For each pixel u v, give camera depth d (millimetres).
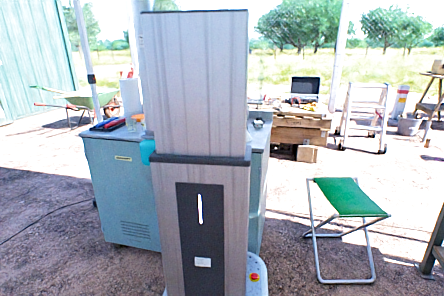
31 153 3109
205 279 760
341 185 1459
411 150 3089
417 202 2064
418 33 27119
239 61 536
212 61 543
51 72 5201
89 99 3704
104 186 1407
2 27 4237
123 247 1627
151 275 1425
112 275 1427
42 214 1960
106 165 1348
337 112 4895
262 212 1443
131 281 1390
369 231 1747
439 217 1303
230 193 642
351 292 1316
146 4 631
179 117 599
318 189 2266
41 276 1426
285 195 2179
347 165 2716
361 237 1693
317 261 1388
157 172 646
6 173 2613
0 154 3088
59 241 1683
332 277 1402
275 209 1993
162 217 697
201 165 623
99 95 3807
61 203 2097
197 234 701
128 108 1557
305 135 2727
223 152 618
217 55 537
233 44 525
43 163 2834
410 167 2658
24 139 3593
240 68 541
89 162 1371
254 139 1194
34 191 2278
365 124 4130
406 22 27844
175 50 545
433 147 3173
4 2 4265
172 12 518
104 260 1529
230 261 725
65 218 1911
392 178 2441
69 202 2110
